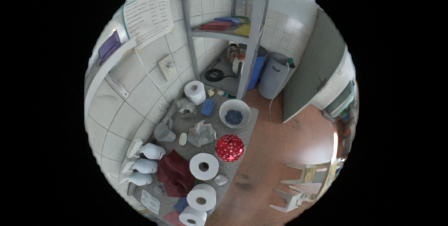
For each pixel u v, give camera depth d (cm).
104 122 13.4
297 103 109.3
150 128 39.9
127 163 17.4
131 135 27.8
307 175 52.7
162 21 22.7
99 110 11.0
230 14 67.2
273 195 74.0
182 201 26.1
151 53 27.2
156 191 26.6
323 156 88.1
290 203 35.7
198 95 52.5
